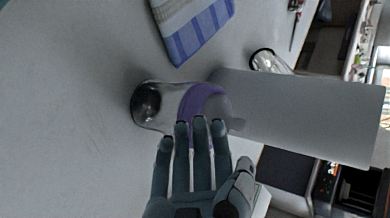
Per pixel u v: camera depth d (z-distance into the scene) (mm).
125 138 343
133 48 328
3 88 223
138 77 342
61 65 260
